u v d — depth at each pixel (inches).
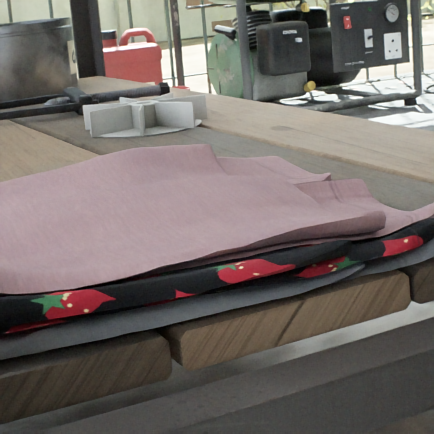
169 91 46.09
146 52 100.30
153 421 14.34
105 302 15.02
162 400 15.04
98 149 33.71
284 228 17.09
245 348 16.27
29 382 14.59
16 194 22.01
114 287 15.24
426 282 17.84
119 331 15.46
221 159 25.30
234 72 99.69
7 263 16.70
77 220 18.58
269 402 14.70
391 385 15.79
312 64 103.56
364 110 103.32
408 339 16.55
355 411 15.54
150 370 15.52
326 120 35.58
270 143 32.31
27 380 14.57
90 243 17.73
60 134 38.01
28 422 35.54
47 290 15.43
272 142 32.24
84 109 38.06
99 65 62.11
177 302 16.03
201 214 18.84
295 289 16.67
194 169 23.60
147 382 15.53
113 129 36.74
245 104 41.73
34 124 41.61
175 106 36.44
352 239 17.88
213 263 16.91
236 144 32.21
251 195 19.72
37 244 17.74
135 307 15.35
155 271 16.39
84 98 42.86
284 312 16.51
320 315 16.87
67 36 52.57
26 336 14.98
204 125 37.03
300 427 15.08
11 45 50.39
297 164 28.09
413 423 32.69
